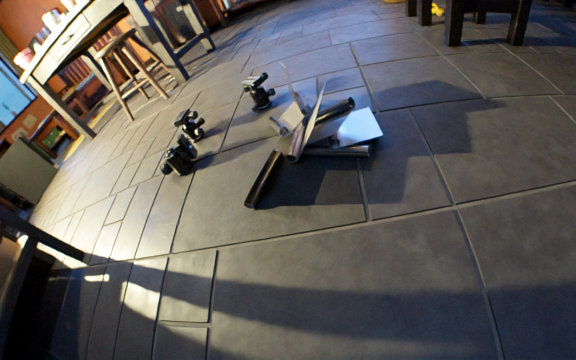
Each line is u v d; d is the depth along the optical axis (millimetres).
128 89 1944
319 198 424
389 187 405
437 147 432
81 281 462
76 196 792
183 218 481
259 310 334
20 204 1041
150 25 795
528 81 504
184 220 476
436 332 268
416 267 321
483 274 292
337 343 288
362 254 350
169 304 368
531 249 290
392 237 354
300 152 442
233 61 1067
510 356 226
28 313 417
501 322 252
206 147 618
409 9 909
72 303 426
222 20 2116
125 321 364
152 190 581
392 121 499
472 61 600
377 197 399
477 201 357
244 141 581
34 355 347
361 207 395
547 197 324
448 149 424
